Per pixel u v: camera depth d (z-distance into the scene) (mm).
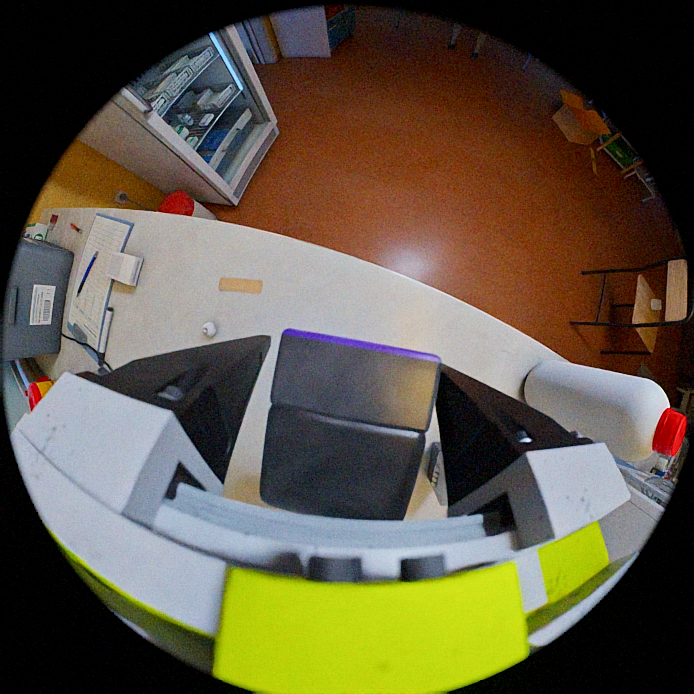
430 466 300
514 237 1053
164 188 906
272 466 78
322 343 81
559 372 224
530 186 999
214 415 54
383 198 1074
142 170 665
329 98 992
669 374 1022
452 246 1084
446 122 980
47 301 261
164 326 310
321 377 81
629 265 978
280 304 298
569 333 1089
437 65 884
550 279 1064
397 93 963
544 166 963
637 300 610
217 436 56
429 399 78
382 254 1109
